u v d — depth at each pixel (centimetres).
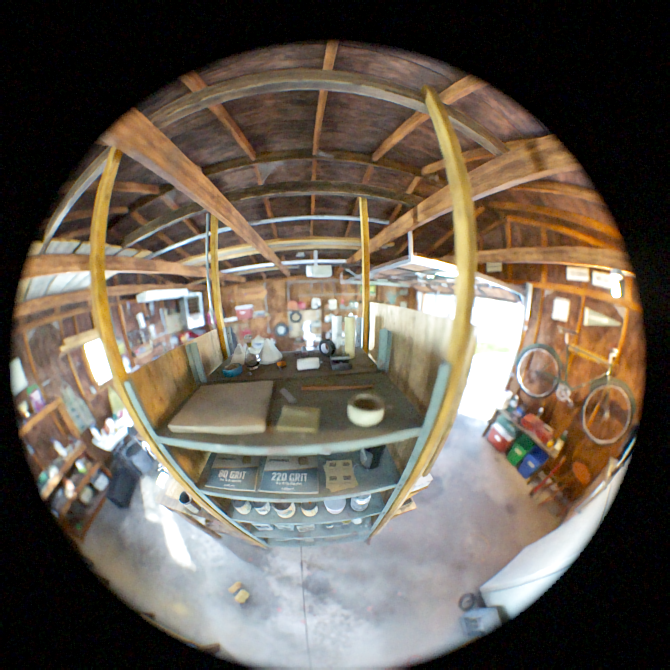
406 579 58.2
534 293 121.0
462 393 39.2
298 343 418.6
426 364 51.9
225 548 81.3
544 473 83.7
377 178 128.9
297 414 49.9
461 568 49.7
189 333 369.4
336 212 196.4
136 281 189.8
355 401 51.7
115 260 58.9
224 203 60.5
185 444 36.6
